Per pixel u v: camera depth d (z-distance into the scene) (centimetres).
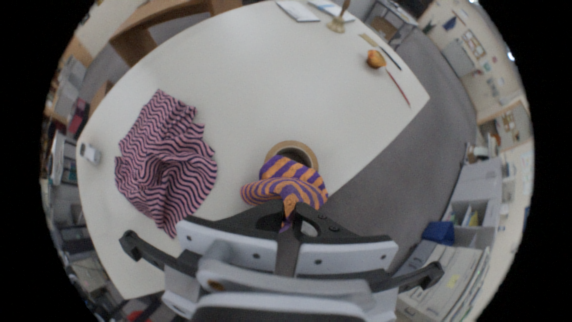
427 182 121.8
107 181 25.7
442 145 136.1
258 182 20.8
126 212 25.7
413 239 108.7
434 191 121.5
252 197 21.1
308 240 5.4
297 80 37.6
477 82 153.9
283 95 36.3
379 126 38.1
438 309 25.4
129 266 21.7
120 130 29.2
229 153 32.4
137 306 55.1
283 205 11.7
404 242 107.2
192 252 5.0
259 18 42.2
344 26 46.6
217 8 57.8
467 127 166.1
